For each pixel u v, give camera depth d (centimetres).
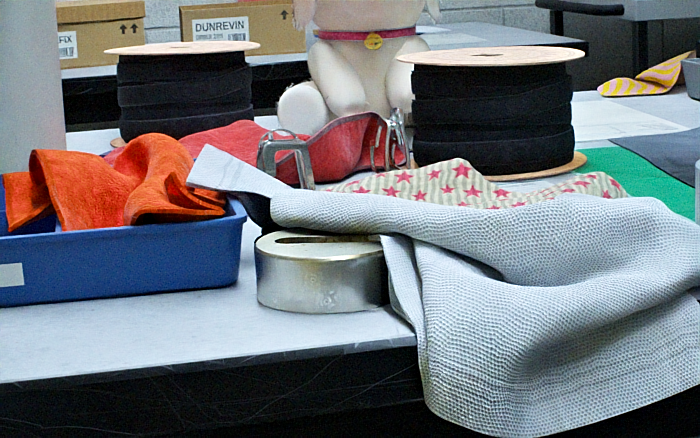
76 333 59.1
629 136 103.5
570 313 55.9
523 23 310.8
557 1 286.7
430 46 250.5
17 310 63.2
